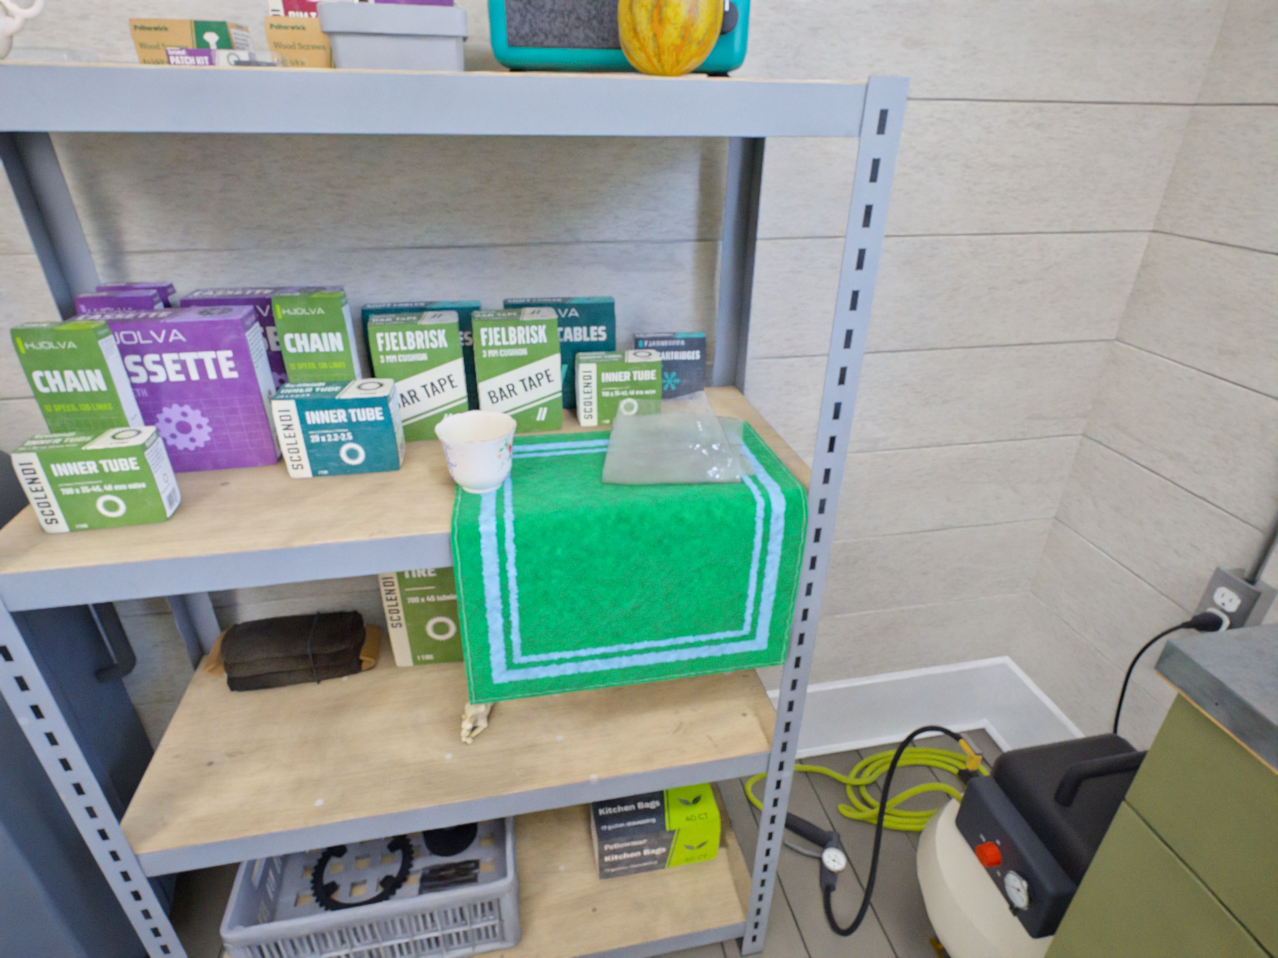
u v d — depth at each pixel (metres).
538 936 1.131
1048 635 1.473
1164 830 0.595
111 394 0.704
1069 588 1.406
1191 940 0.579
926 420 1.252
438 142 0.897
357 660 1.083
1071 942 0.712
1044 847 1.030
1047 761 1.105
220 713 1.013
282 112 0.517
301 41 0.662
